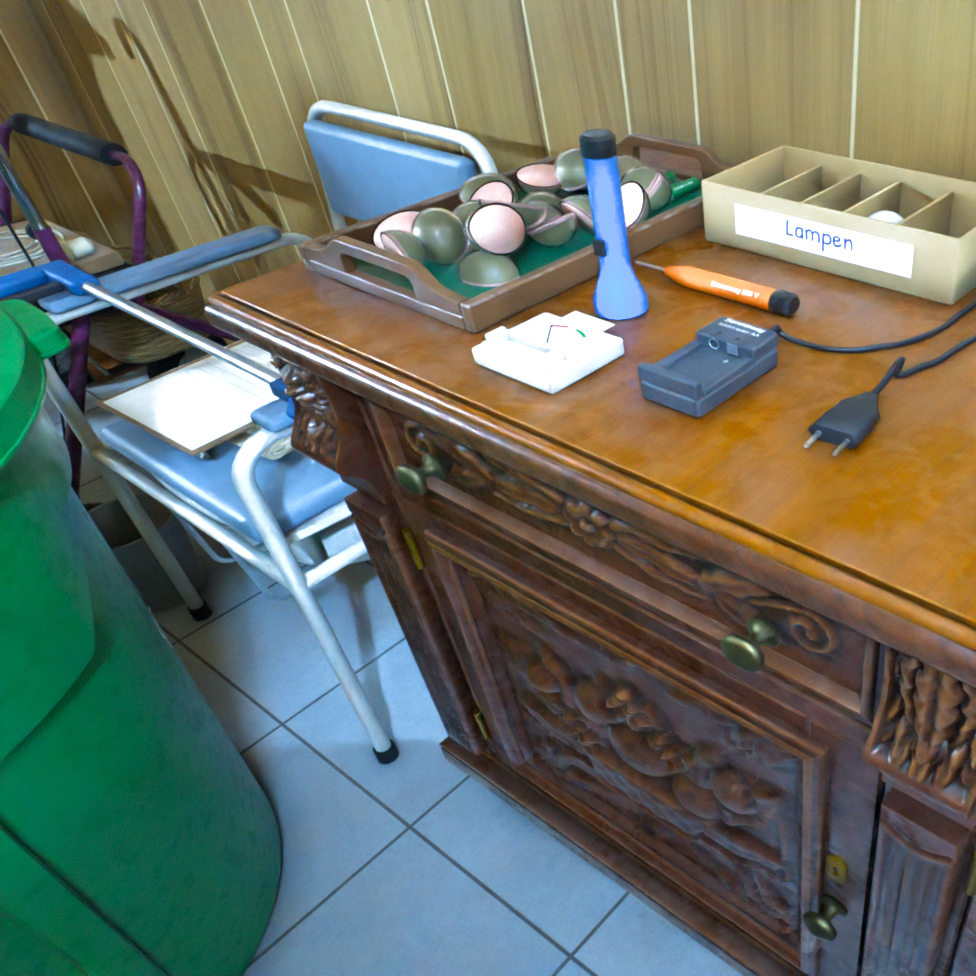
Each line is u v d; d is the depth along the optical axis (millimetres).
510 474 734
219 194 1867
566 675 917
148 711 924
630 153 994
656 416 608
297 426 858
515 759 1123
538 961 1117
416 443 808
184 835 974
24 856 767
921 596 467
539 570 798
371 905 1177
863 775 668
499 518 791
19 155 1975
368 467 859
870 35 869
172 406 1212
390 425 824
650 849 1034
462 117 1285
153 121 1857
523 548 793
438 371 662
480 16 1155
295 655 1528
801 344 681
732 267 801
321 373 708
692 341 649
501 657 1008
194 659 1525
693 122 1051
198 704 1066
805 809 723
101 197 2127
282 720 1419
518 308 731
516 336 661
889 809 633
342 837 1256
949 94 856
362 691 1258
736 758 803
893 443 578
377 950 1131
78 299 1249
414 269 708
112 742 863
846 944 865
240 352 1330
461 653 1049
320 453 839
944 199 804
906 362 661
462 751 1235
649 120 1088
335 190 1381
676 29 993
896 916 723
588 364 647
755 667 604
